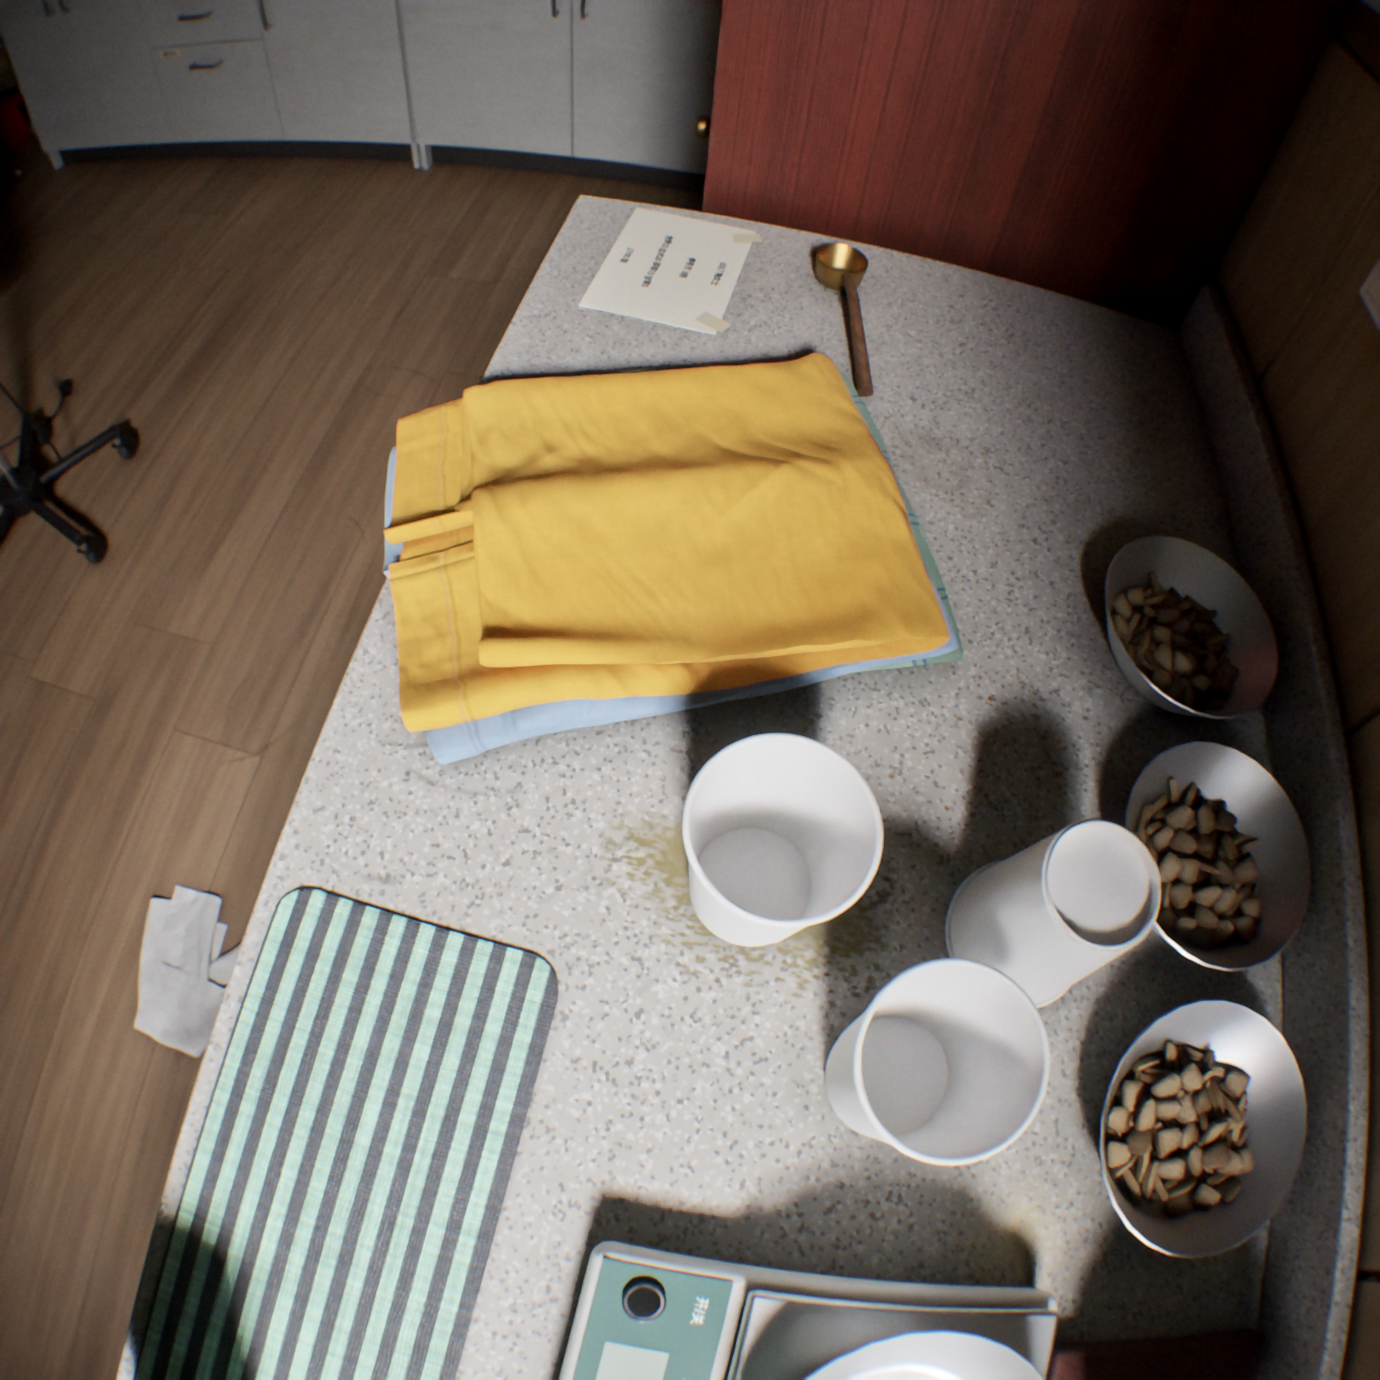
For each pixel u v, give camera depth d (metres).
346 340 1.848
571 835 0.428
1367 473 0.417
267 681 1.403
